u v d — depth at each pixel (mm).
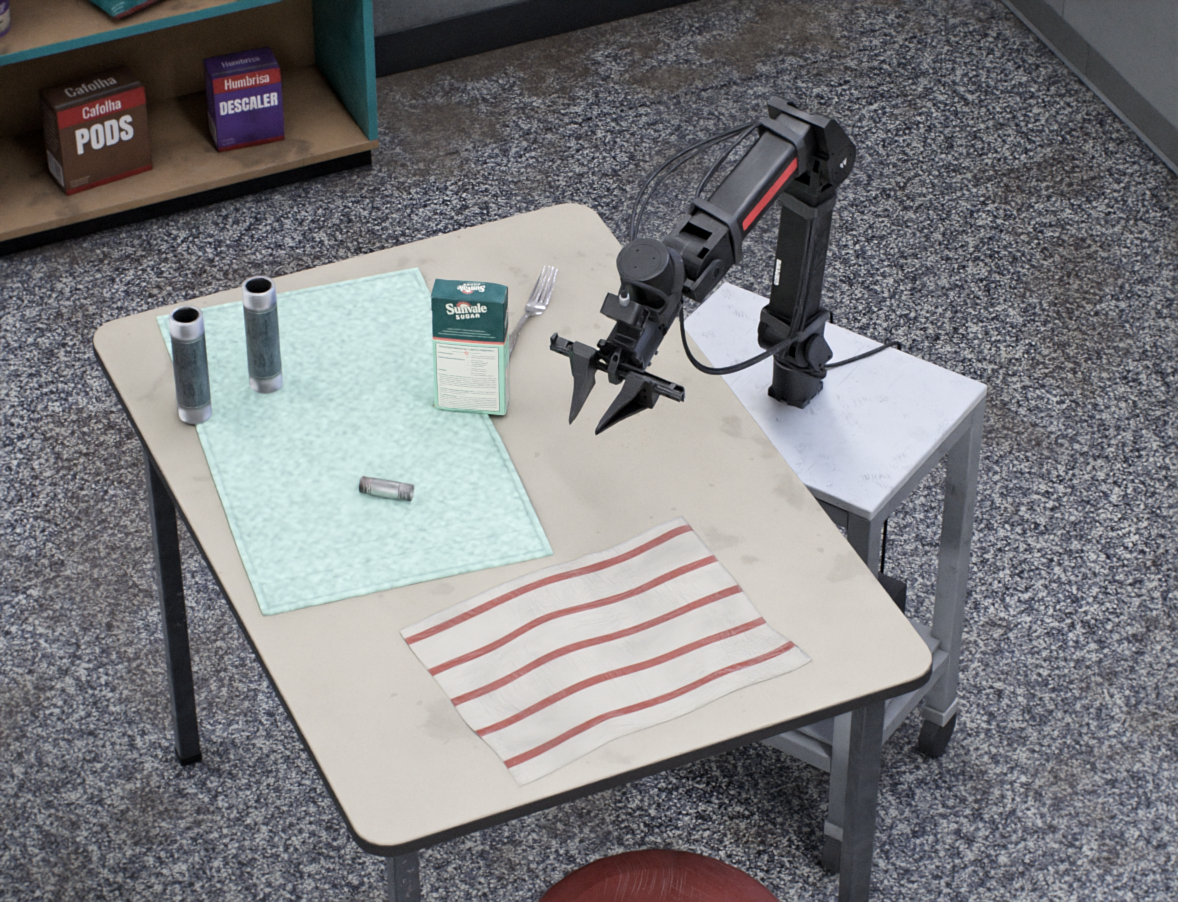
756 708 3686
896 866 4511
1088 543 5022
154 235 5625
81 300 5484
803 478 4126
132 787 4623
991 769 4653
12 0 5447
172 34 5742
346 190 5727
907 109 5922
